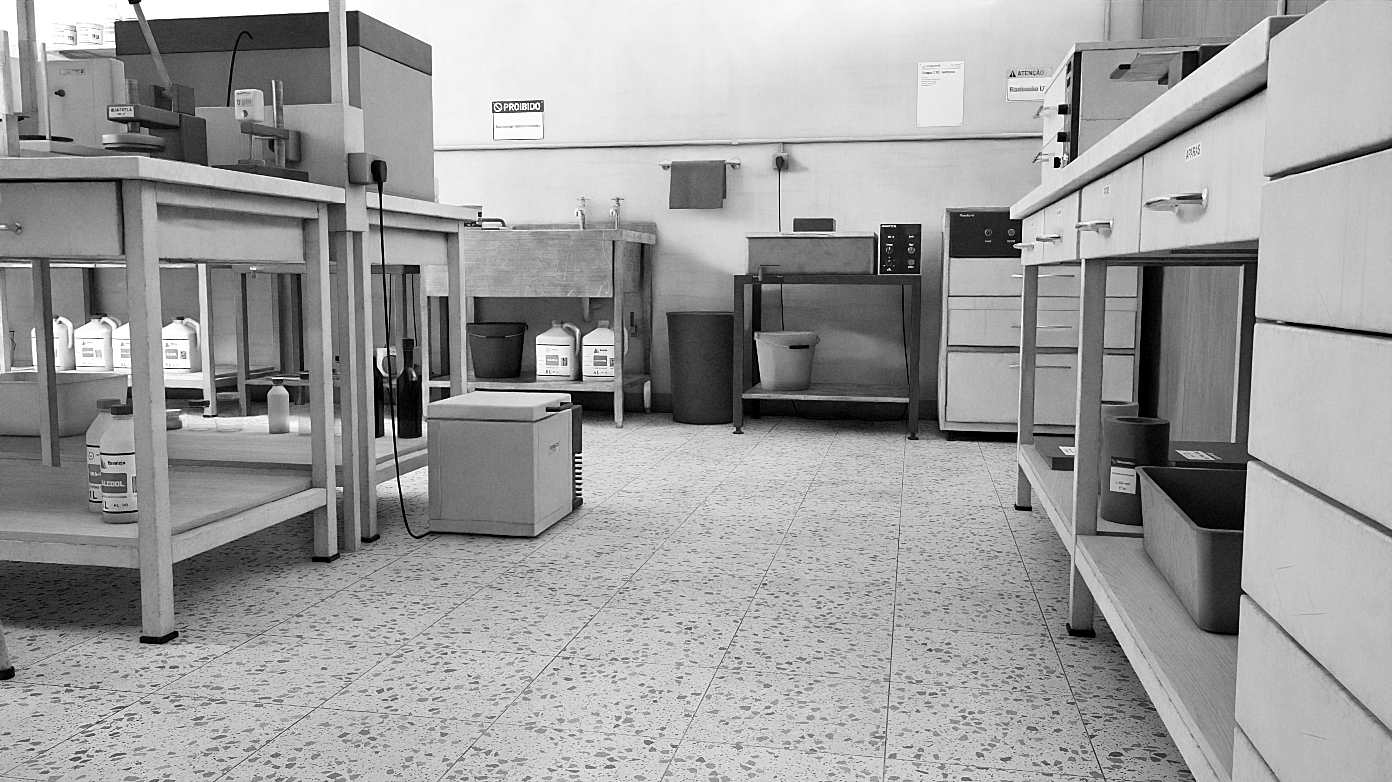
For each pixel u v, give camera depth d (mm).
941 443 4497
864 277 4574
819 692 1799
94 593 2352
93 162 1919
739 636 2077
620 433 4755
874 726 1664
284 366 5837
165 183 2016
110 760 1546
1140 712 1724
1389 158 609
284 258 2463
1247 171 1003
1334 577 674
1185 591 1591
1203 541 1481
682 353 5025
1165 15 4408
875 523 3033
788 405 5348
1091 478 2055
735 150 5284
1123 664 1937
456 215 3207
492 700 1762
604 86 5384
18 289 6162
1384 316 610
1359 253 646
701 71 5281
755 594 2352
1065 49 4944
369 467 2787
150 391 1986
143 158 1912
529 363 5597
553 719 1687
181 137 2469
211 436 3295
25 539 2073
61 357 5508
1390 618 595
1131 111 2510
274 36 2773
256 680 1848
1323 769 686
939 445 4443
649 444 4446
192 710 1722
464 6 5489
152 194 1980
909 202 5143
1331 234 691
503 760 1544
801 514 3144
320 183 2597
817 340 5290
